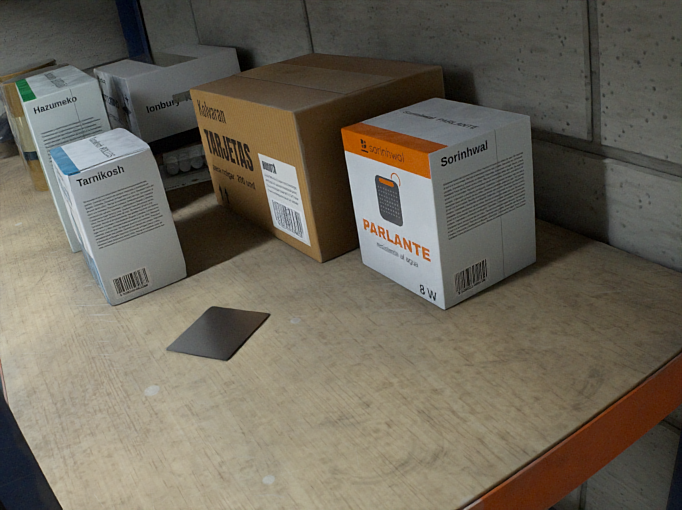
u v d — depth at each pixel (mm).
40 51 1313
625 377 328
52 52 1326
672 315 366
